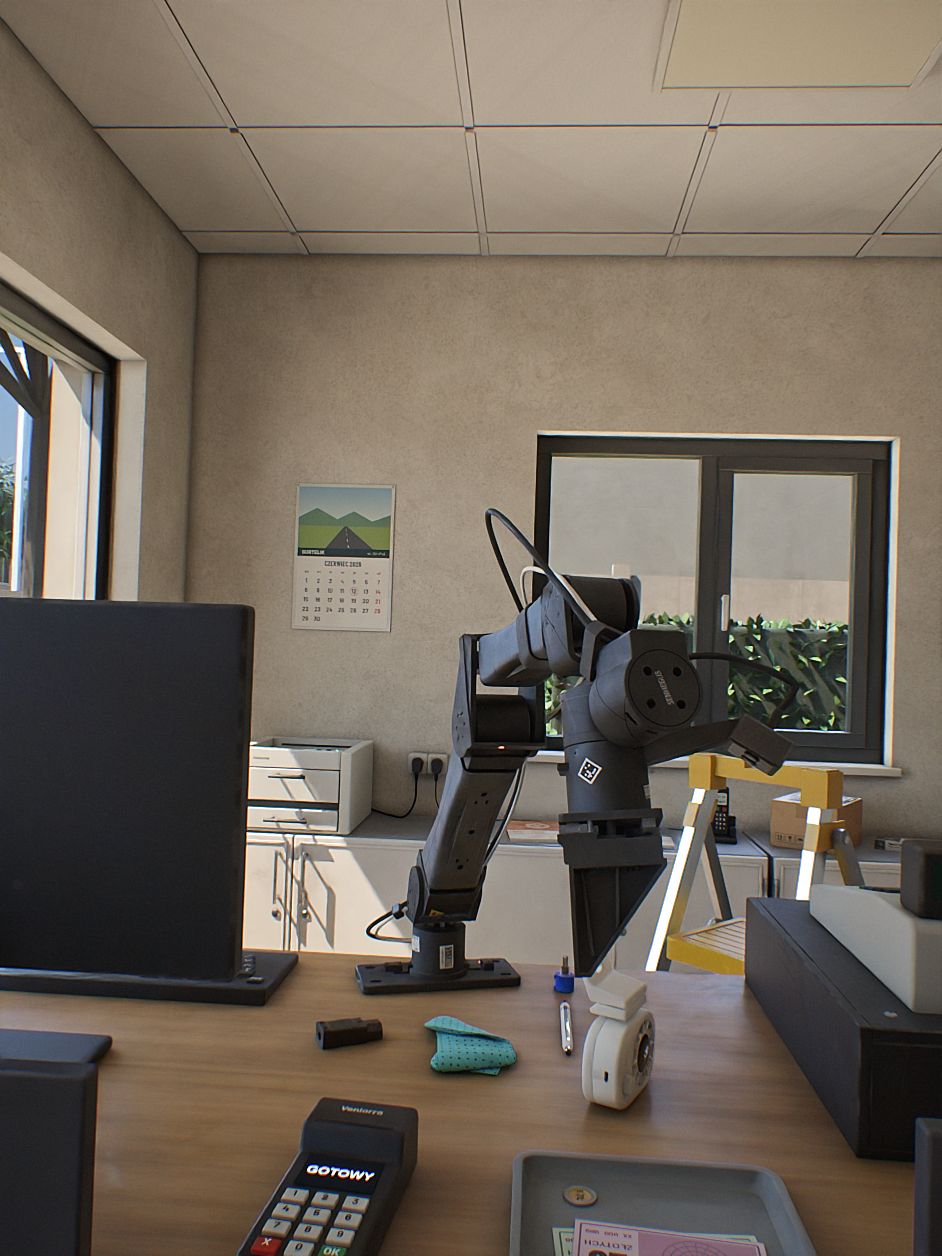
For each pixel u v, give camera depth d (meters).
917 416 3.148
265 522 3.290
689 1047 0.969
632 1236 0.640
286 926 2.822
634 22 2.034
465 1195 0.693
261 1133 0.771
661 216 2.927
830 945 0.981
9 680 0.819
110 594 2.911
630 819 0.669
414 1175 0.717
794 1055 0.946
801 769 2.041
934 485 3.140
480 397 3.249
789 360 3.181
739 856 2.742
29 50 2.203
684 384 3.203
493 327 3.251
